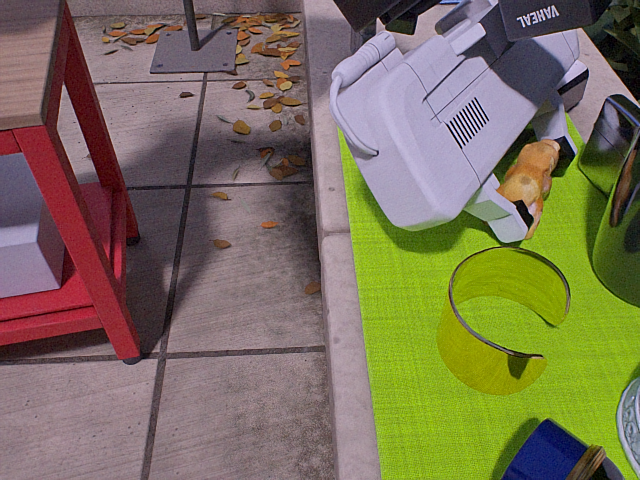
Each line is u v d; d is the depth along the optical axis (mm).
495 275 304
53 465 809
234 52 1570
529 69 339
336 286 326
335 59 497
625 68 703
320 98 457
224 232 1120
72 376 904
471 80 309
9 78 618
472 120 299
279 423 854
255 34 1658
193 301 1005
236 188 1207
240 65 1541
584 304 314
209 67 1516
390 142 269
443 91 293
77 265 735
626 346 296
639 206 274
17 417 857
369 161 284
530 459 216
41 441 833
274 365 921
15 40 673
